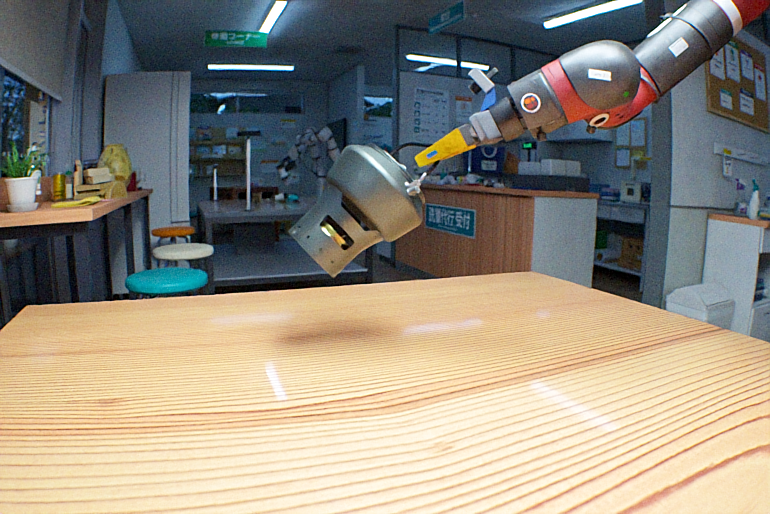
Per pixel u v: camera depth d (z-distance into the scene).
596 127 0.696
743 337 0.744
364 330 0.844
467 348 0.756
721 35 0.588
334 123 7.839
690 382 0.580
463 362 0.697
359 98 6.986
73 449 0.408
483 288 1.165
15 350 0.645
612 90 0.549
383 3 4.206
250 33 4.387
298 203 4.458
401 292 1.120
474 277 1.291
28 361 0.610
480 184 3.978
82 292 1.243
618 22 4.071
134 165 3.532
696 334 0.780
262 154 8.074
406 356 0.722
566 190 3.258
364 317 0.921
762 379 0.557
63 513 0.310
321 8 4.340
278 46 5.749
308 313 0.941
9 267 4.976
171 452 0.432
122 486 0.365
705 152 2.214
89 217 1.186
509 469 0.422
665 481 0.371
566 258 3.317
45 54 1.942
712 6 0.576
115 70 3.886
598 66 0.542
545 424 0.505
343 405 0.560
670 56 0.621
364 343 0.778
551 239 3.238
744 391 0.529
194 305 0.974
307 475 0.415
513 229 3.351
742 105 2.317
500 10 4.221
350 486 0.400
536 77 0.560
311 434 0.490
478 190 3.656
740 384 0.552
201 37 5.067
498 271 3.545
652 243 2.227
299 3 4.167
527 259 3.219
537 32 4.816
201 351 0.716
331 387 0.610
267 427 0.500
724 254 2.192
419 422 0.521
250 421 0.511
